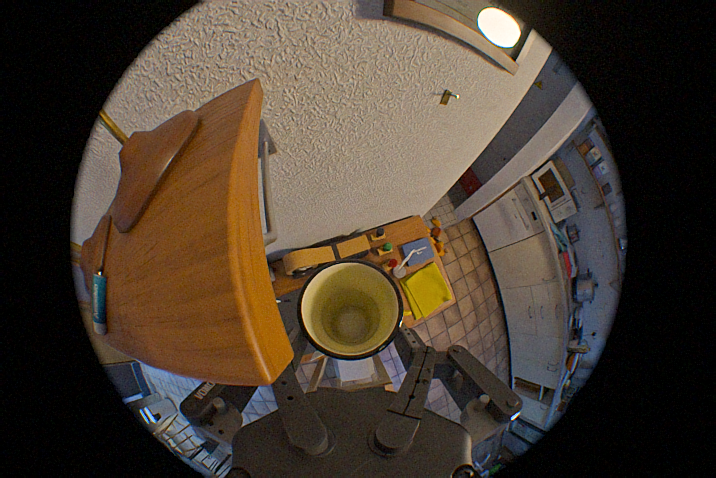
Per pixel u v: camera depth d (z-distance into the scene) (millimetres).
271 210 115
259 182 198
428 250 540
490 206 1146
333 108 136
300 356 91
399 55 83
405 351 83
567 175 343
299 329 102
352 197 338
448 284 511
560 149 343
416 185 378
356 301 183
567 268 388
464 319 1198
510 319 1005
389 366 1086
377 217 508
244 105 53
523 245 843
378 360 576
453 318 1209
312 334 98
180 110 57
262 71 72
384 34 60
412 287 504
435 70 98
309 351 436
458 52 68
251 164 51
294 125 140
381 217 521
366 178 287
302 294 111
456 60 79
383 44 71
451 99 140
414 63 92
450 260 1393
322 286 138
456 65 86
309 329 100
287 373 51
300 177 225
